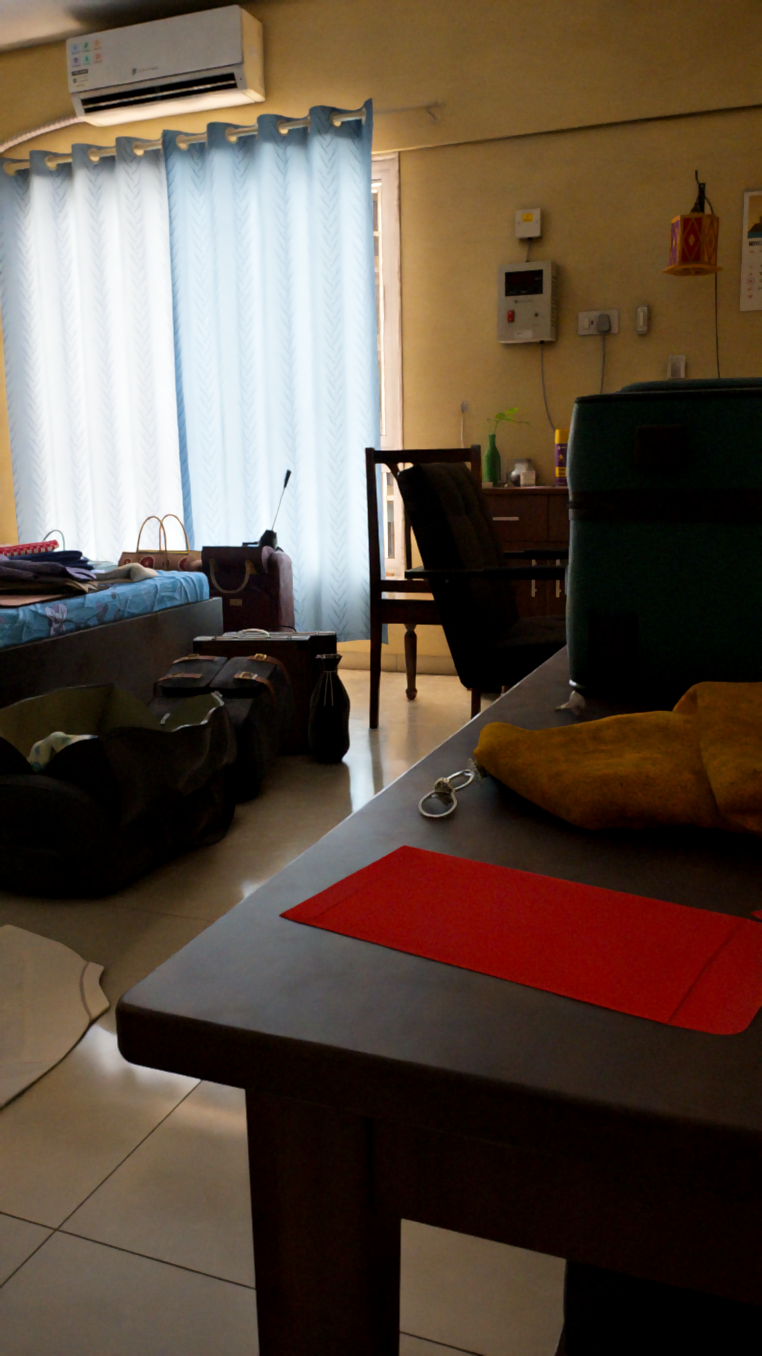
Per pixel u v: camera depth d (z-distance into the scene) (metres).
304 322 4.418
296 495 4.538
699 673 0.790
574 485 0.807
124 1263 1.214
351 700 4.104
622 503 0.785
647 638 0.797
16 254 4.807
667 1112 0.298
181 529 4.822
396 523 4.585
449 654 4.548
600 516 0.794
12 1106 1.520
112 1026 1.736
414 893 0.451
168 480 4.791
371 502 3.523
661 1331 0.707
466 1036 0.340
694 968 0.381
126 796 2.232
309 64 4.248
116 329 4.736
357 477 4.456
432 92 4.096
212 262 4.428
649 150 3.880
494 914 0.429
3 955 1.986
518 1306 1.142
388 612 3.603
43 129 4.697
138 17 4.405
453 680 4.445
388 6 4.092
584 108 3.909
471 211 4.155
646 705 0.791
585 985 0.369
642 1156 0.300
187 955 0.399
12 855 2.254
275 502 4.513
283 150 4.254
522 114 3.992
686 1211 0.345
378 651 3.630
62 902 2.238
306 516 4.578
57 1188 1.343
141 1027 0.358
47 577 3.319
